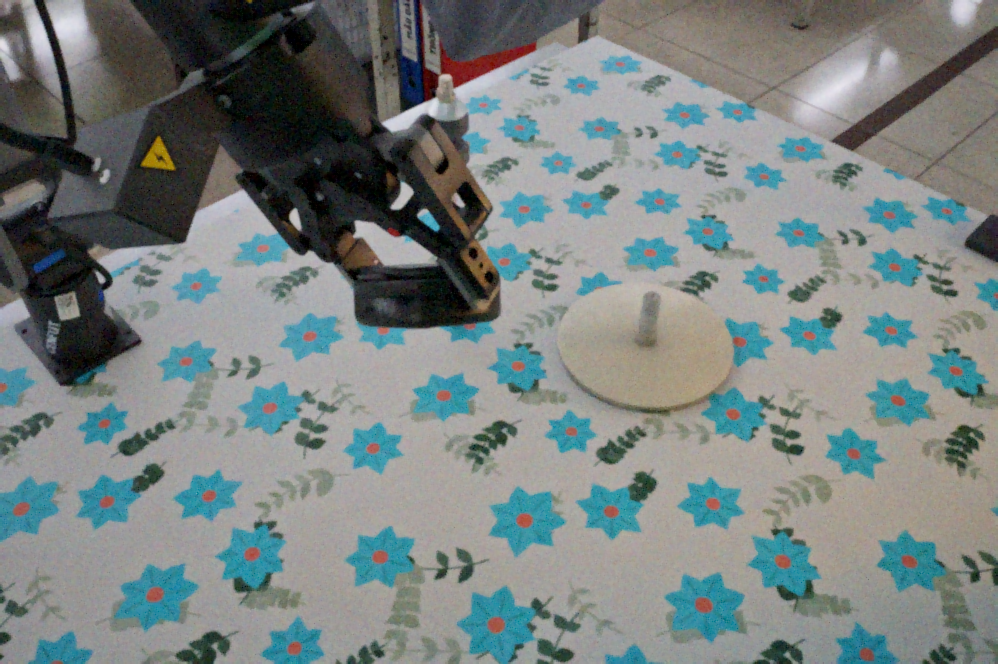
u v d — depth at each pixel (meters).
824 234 0.945
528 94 1.145
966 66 2.699
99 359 0.807
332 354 0.820
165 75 2.639
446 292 0.464
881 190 1.002
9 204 2.191
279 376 0.800
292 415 0.768
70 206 0.368
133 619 0.633
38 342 0.822
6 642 0.619
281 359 0.815
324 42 0.402
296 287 0.884
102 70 2.664
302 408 0.774
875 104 2.532
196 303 0.867
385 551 0.675
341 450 0.742
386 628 0.630
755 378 0.800
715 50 2.750
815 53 2.743
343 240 0.507
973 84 2.622
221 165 2.306
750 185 1.007
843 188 1.004
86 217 0.357
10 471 0.724
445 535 0.685
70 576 0.657
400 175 0.412
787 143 1.068
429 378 0.799
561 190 0.998
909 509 0.701
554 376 0.801
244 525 0.690
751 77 2.633
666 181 1.011
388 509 0.701
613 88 1.156
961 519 0.694
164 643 0.620
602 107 1.123
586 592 0.651
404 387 0.791
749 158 1.045
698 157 1.046
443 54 1.961
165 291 0.880
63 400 0.779
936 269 0.906
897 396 0.784
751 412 0.772
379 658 0.614
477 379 0.798
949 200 0.990
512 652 0.618
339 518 0.695
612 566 0.666
